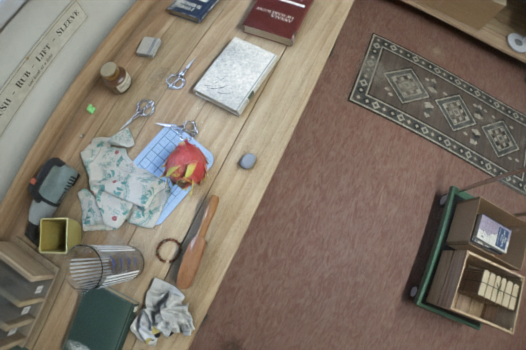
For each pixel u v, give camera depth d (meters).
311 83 0.774
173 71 0.784
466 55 1.879
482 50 1.899
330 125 1.713
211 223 0.683
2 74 0.515
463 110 1.751
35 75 0.594
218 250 0.668
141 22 0.834
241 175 0.711
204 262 0.661
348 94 1.767
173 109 0.755
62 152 0.727
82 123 0.748
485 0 1.548
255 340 1.423
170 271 0.655
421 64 1.835
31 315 0.602
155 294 0.626
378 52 1.849
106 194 0.678
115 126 0.744
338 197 1.609
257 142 0.732
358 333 1.426
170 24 0.829
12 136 0.605
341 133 1.701
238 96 0.730
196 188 0.703
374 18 1.937
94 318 0.596
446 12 1.764
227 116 0.749
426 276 1.345
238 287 1.492
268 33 0.786
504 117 1.746
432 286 1.305
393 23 1.931
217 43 0.807
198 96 0.764
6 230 0.653
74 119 0.751
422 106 1.750
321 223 1.574
